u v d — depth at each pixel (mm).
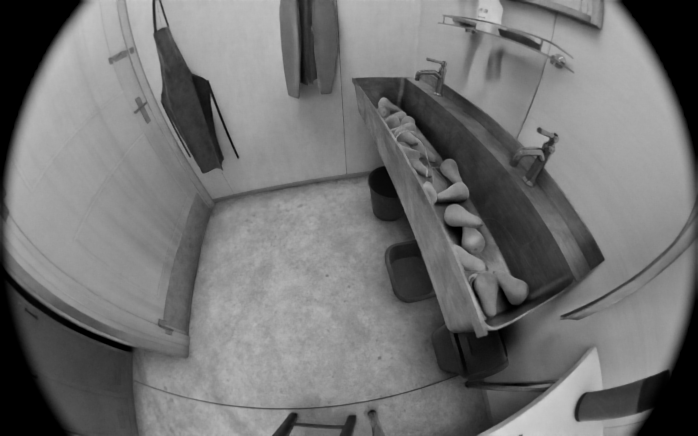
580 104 235
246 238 1350
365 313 1052
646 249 118
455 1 456
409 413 734
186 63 693
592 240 279
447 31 605
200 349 903
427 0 602
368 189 1575
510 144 520
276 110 1105
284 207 1499
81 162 329
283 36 691
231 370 855
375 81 970
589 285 291
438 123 770
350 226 1380
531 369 464
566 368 311
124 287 561
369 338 974
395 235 1328
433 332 969
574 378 204
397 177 628
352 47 874
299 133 1269
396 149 541
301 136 1290
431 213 406
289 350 940
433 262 464
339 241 1316
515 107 460
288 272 1201
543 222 376
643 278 108
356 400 792
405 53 923
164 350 697
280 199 1549
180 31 526
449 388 786
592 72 156
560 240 339
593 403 114
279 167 1456
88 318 307
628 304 154
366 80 960
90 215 404
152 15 349
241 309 1063
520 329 558
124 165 609
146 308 672
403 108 1058
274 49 806
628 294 151
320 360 913
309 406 772
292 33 670
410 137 727
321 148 1397
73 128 239
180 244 1065
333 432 692
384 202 1218
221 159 1209
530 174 424
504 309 439
